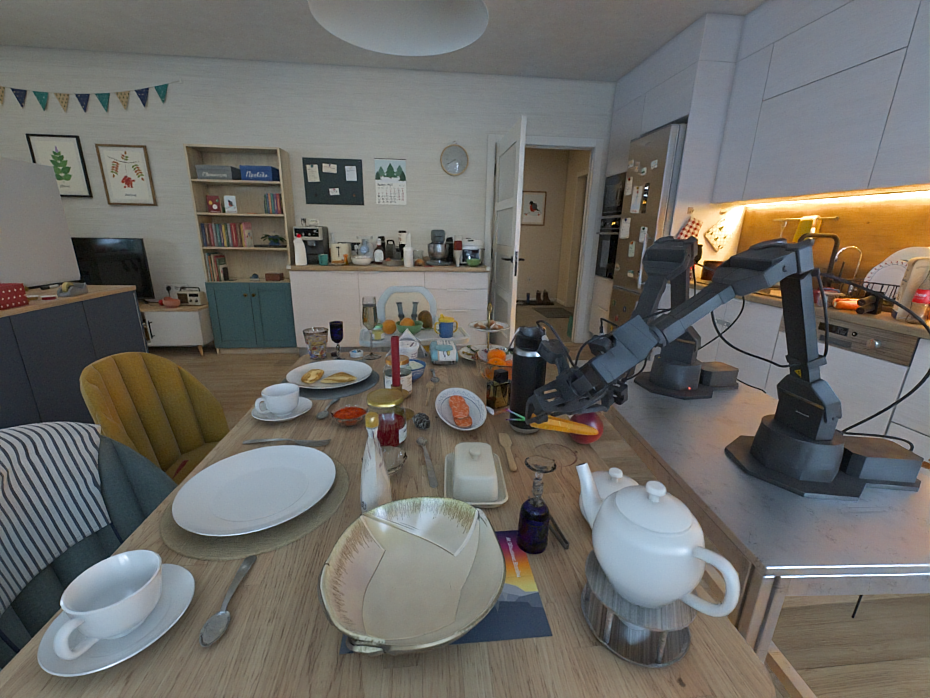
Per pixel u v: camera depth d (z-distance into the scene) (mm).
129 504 908
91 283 3723
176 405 1364
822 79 2166
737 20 2682
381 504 642
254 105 3646
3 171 2216
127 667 439
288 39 3145
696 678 439
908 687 1128
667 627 430
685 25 2823
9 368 1761
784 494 693
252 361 3769
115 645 456
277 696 414
